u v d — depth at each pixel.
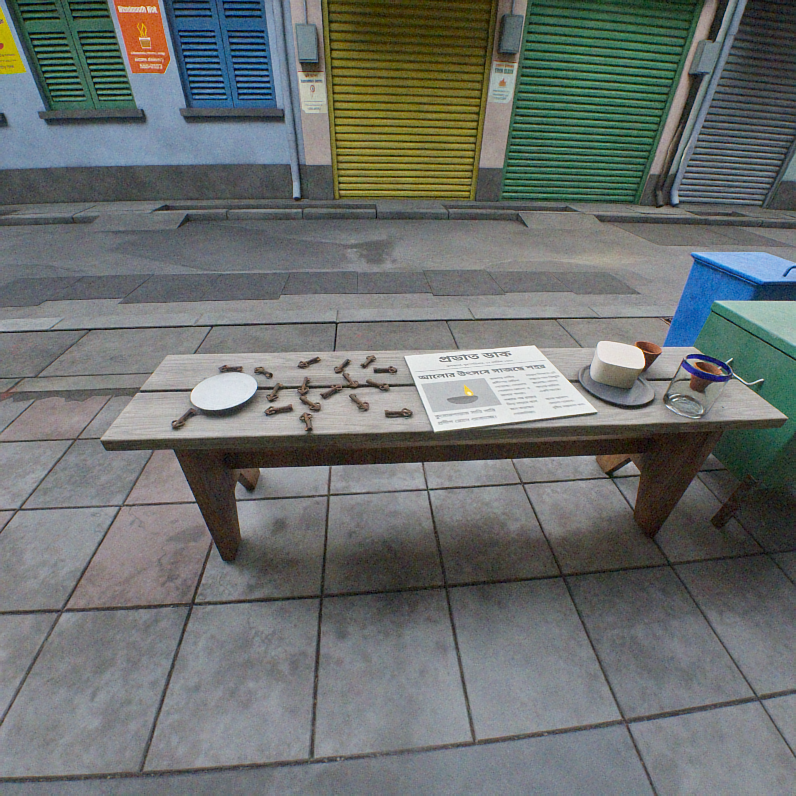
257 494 1.123
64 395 1.482
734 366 0.987
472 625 0.842
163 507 1.075
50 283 2.456
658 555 0.985
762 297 1.224
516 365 0.908
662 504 0.964
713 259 1.342
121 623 0.822
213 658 0.774
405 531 1.033
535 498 1.132
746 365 0.954
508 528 1.047
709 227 4.362
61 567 0.917
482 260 3.009
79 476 1.156
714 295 1.356
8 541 0.967
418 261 2.947
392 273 2.701
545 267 2.912
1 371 1.613
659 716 0.710
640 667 0.775
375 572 0.938
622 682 0.753
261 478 1.172
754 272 1.237
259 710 0.706
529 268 2.880
